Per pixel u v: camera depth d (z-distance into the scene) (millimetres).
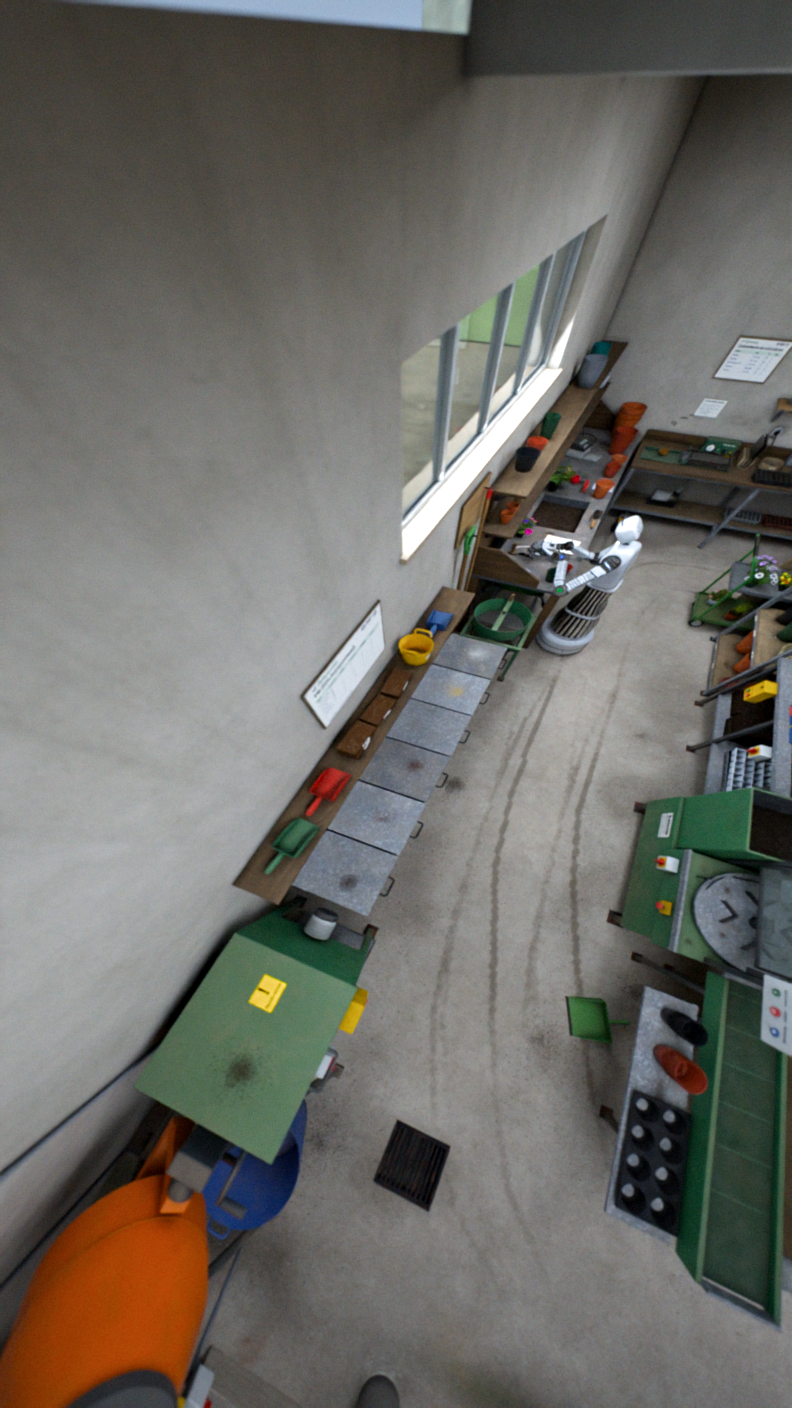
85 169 332
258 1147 1258
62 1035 932
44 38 285
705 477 3616
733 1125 1481
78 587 486
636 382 3621
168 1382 945
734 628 3389
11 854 579
